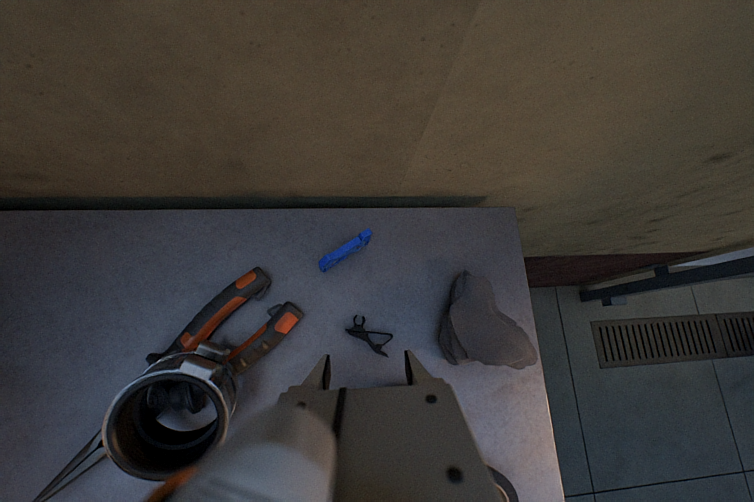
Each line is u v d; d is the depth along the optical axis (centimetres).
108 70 19.0
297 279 32.9
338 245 34.2
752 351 125.7
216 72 19.6
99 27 16.5
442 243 35.8
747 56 21.0
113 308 30.1
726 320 127.5
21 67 18.4
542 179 36.0
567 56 20.1
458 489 12.8
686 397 117.9
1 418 27.1
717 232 62.3
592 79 22.0
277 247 33.4
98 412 28.1
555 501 31.0
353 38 18.0
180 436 26.5
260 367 30.5
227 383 25.8
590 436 110.3
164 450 24.5
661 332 122.7
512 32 18.2
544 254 71.1
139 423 24.2
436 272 34.9
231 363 28.4
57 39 17.0
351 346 32.0
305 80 20.6
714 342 124.6
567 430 109.8
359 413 17.4
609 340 119.7
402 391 19.1
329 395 19.0
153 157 27.5
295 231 34.0
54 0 15.1
